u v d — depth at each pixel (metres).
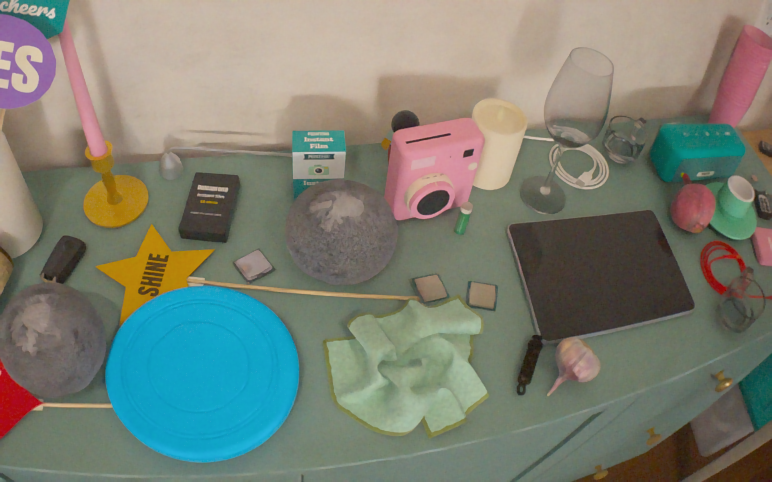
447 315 0.608
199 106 0.775
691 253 0.653
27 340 0.491
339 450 0.508
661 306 0.590
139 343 0.568
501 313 0.616
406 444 0.509
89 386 0.554
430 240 0.699
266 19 0.695
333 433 0.522
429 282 0.647
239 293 0.617
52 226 0.718
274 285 0.656
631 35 0.760
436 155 0.650
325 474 0.556
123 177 0.777
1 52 0.500
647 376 0.531
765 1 0.719
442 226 0.715
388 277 0.661
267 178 0.781
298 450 0.509
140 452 0.502
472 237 0.700
